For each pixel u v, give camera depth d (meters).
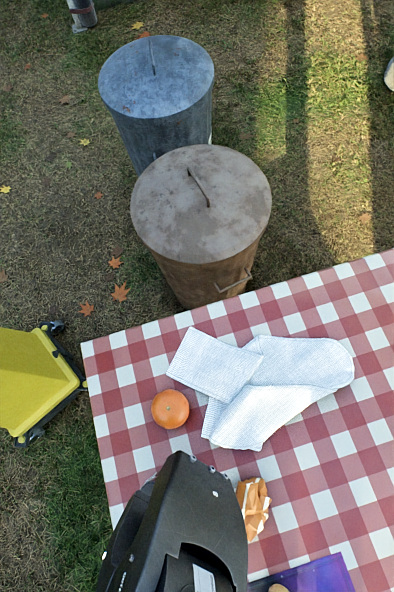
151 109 1.043
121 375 0.483
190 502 0.234
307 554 0.396
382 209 1.564
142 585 0.186
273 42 1.988
